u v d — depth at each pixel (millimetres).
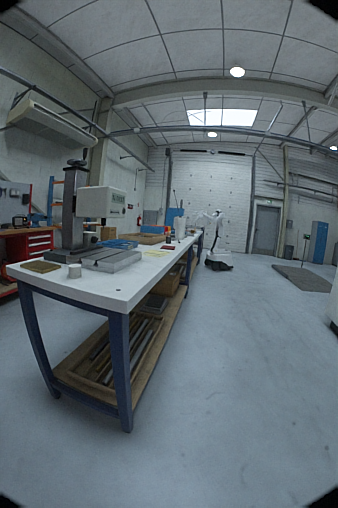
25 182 2415
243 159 6591
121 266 706
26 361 983
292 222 6412
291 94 2514
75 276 558
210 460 488
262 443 531
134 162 6451
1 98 1353
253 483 302
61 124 2186
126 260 745
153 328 1408
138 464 467
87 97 3175
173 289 2098
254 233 7003
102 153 3840
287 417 658
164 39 1812
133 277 634
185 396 945
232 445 562
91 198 687
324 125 3539
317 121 3500
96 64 2333
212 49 1993
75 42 1553
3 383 705
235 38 1574
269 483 272
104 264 655
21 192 2216
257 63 2118
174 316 1637
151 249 1224
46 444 446
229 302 2449
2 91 1297
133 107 4321
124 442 588
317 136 4376
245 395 914
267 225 6949
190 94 3185
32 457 336
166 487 346
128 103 3520
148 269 750
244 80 2752
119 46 1917
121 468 432
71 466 375
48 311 1757
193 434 661
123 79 3004
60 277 554
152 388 1002
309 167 5820
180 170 7270
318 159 5591
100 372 876
